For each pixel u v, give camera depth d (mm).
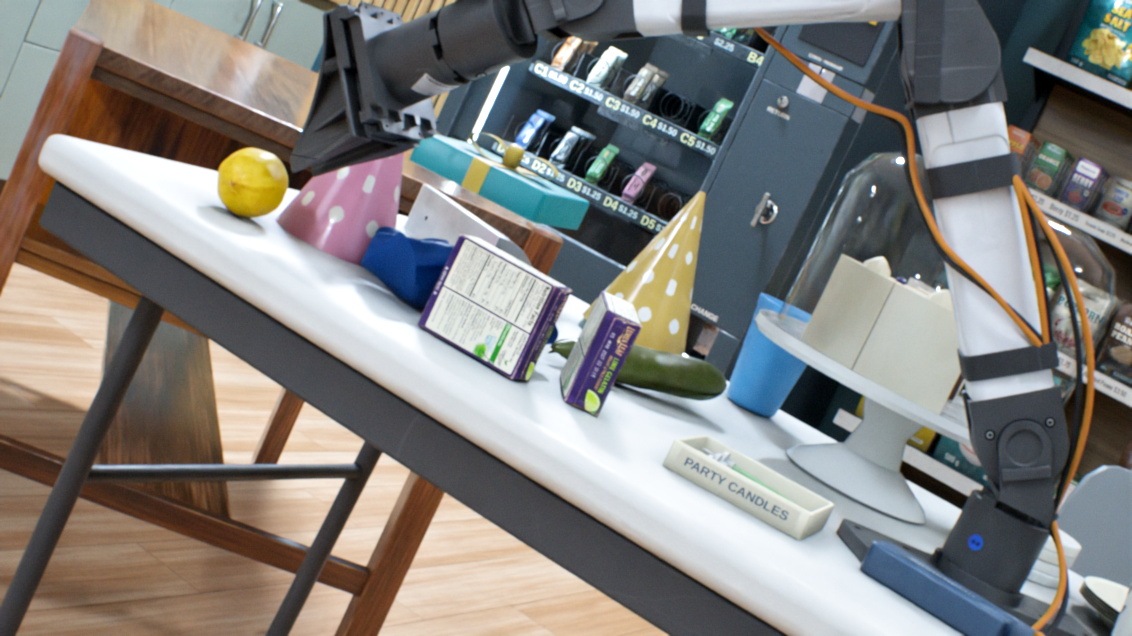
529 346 1102
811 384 3861
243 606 2445
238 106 1896
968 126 1047
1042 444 1047
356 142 1153
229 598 2449
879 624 914
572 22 1085
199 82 1919
